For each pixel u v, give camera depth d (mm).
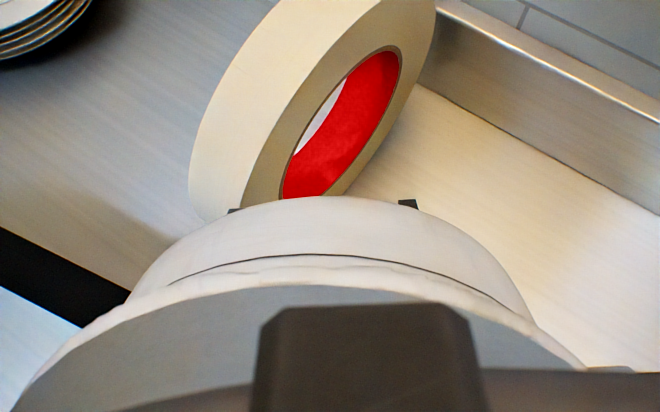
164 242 289
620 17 227
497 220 291
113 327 54
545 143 297
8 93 324
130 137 312
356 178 301
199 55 333
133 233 291
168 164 306
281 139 190
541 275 280
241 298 50
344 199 102
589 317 272
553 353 54
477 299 55
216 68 329
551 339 58
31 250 224
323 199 102
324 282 53
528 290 277
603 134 267
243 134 184
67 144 311
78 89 325
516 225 290
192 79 326
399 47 229
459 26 267
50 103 322
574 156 292
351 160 275
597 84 251
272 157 194
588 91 252
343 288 51
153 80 327
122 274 283
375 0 186
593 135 272
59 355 57
